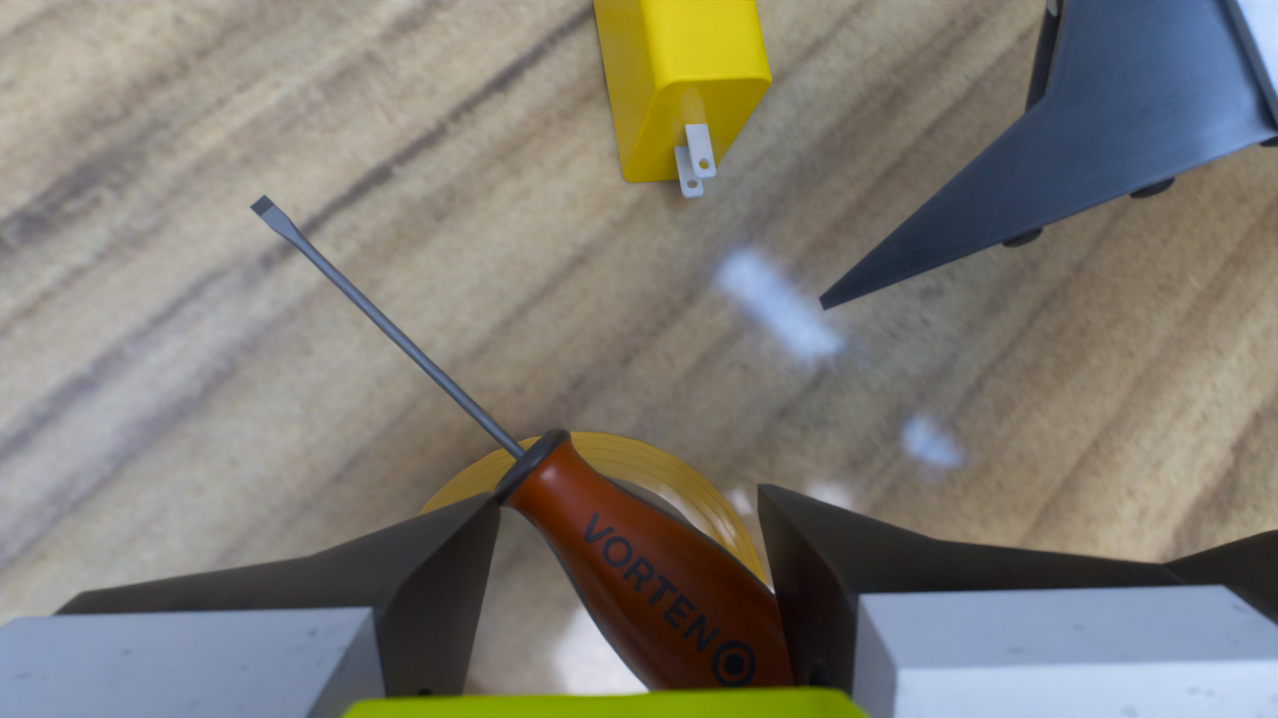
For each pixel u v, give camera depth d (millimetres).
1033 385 245
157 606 78
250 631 69
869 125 251
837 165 246
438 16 228
